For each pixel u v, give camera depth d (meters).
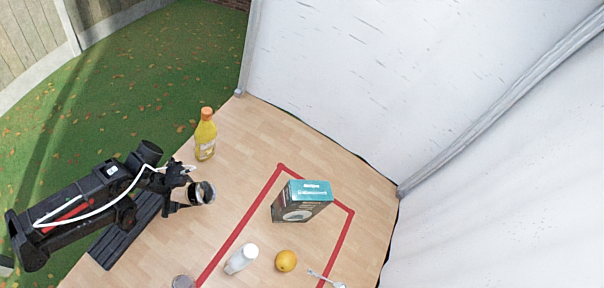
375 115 0.673
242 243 0.701
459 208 0.406
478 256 0.280
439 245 0.435
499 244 0.227
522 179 0.202
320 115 0.842
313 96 0.803
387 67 0.525
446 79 0.400
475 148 0.398
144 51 2.446
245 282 0.650
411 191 0.720
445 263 0.381
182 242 0.699
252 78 0.915
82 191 0.418
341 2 0.472
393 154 0.724
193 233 0.712
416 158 0.660
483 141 0.364
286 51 0.726
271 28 0.682
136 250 0.684
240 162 0.826
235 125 0.902
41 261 0.401
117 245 0.659
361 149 0.829
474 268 0.276
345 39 0.554
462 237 0.354
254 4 0.615
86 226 0.487
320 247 0.695
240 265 0.518
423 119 0.544
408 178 0.729
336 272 0.658
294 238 0.708
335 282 0.640
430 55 0.396
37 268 0.403
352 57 0.583
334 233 0.715
